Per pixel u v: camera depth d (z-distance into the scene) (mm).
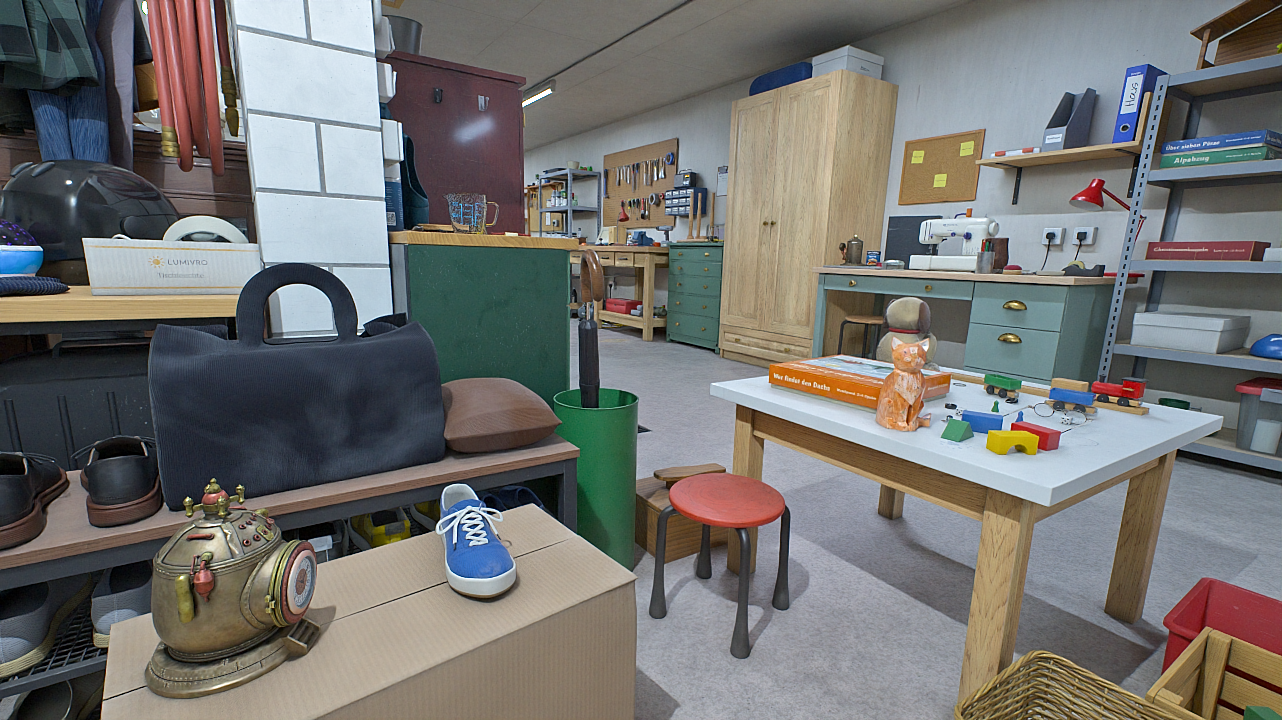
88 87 1434
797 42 4117
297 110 1246
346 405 980
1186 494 2155
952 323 3681
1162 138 2762
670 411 3058
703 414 3018
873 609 1384
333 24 1254
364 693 643
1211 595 1273
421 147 2352
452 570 836
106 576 919
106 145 1482
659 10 3638
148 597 892
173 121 1375
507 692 761
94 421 1089
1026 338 2686
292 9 1213
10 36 1256
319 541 969
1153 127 2471
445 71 2352
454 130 2409
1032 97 3221
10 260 1097
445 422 1108
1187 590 1521
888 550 1665
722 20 3766
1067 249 3142
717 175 5369
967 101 3501
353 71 1289
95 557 799
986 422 1093
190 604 616
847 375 1313
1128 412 1284
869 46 4000
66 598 927
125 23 1585
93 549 793
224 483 895
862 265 3496
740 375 4031
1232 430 2649
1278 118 2500
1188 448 2467
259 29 1191
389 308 1413
